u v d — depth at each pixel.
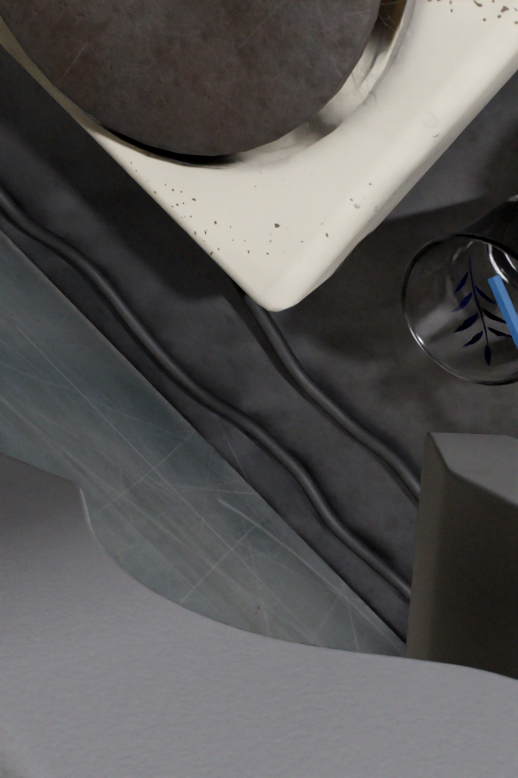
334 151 0.491
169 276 0.635
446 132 0.477
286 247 0.519
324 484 0.643
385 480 0.624
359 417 0.616
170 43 0.486
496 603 0.195
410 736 0.141
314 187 0.501
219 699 0.145
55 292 0.668
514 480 0.199
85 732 0.139
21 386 0.633
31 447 0.619
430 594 0.214
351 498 0.639
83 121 0.541
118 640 0.153
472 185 0.539
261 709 0.144
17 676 0.147
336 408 0.614
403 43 0.460
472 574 0.200
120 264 0.646
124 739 0.139
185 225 0.539
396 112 0.472
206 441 0.665
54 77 0.518
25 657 0.150
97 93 0.511
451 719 0.144
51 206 0.652
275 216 0.515
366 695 0.146
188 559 0.628
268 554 0.649
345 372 0.609
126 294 0.652
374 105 0.475
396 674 0.150
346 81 0.467
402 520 0.629
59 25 0.506
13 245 0.671
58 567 0.168
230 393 0.647
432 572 0.213
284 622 0.634
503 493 0.193
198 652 0.152
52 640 0.153
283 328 0.615
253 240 0.525
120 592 0.162
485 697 0.147
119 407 0.652
